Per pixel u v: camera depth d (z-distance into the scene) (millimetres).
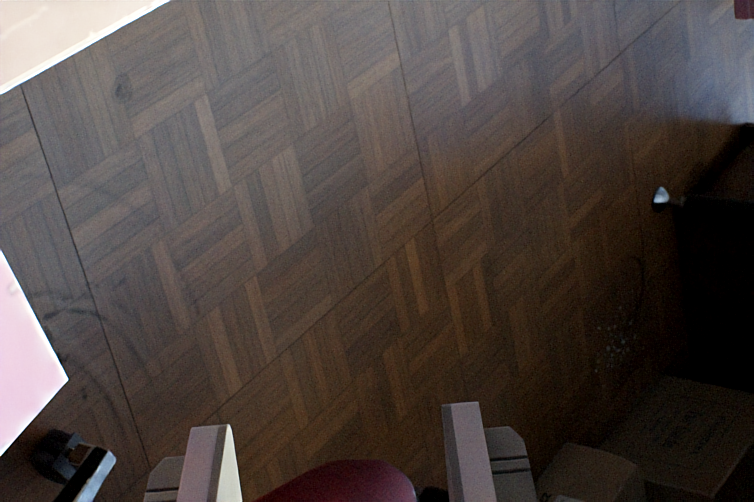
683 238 2809
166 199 1641
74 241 1535
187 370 1709
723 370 2918
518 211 2301
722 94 2913
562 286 2459
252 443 1828
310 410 1919
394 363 2069
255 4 1720
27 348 292
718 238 2761
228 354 1767
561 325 2475
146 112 1597
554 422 2503
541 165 2342
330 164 1883
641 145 2637
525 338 2377
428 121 2056
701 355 2932
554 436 2510
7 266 284
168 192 1642
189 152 1662
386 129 1975
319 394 1931
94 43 1521
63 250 1524
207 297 1721
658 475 2543
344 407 1982
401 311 2066
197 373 1725
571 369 2529
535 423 2446
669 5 2654
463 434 242
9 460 1503
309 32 1810
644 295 2737
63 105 1497
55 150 1497
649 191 2692
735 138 3000
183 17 1624
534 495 230
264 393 1835
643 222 2689
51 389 299
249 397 1811
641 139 2634
